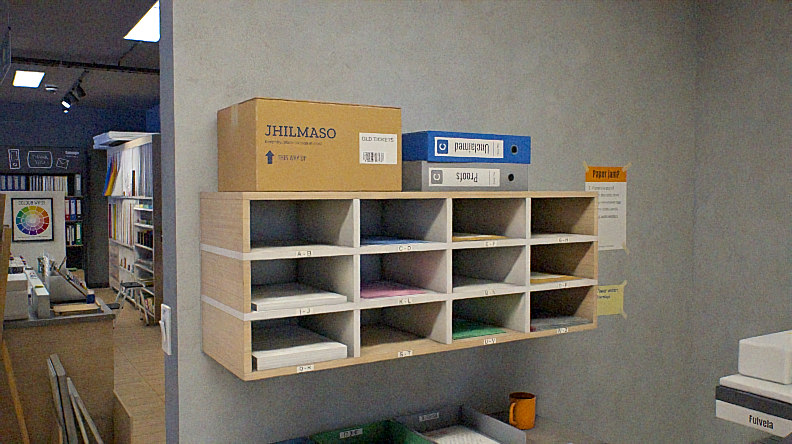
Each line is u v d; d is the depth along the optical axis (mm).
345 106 1528
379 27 1916
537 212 2115
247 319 1401
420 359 2029
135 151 9033
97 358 3922
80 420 3414
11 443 3710
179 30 1632
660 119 2555
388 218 1891
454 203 2056
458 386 2106
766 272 2434
